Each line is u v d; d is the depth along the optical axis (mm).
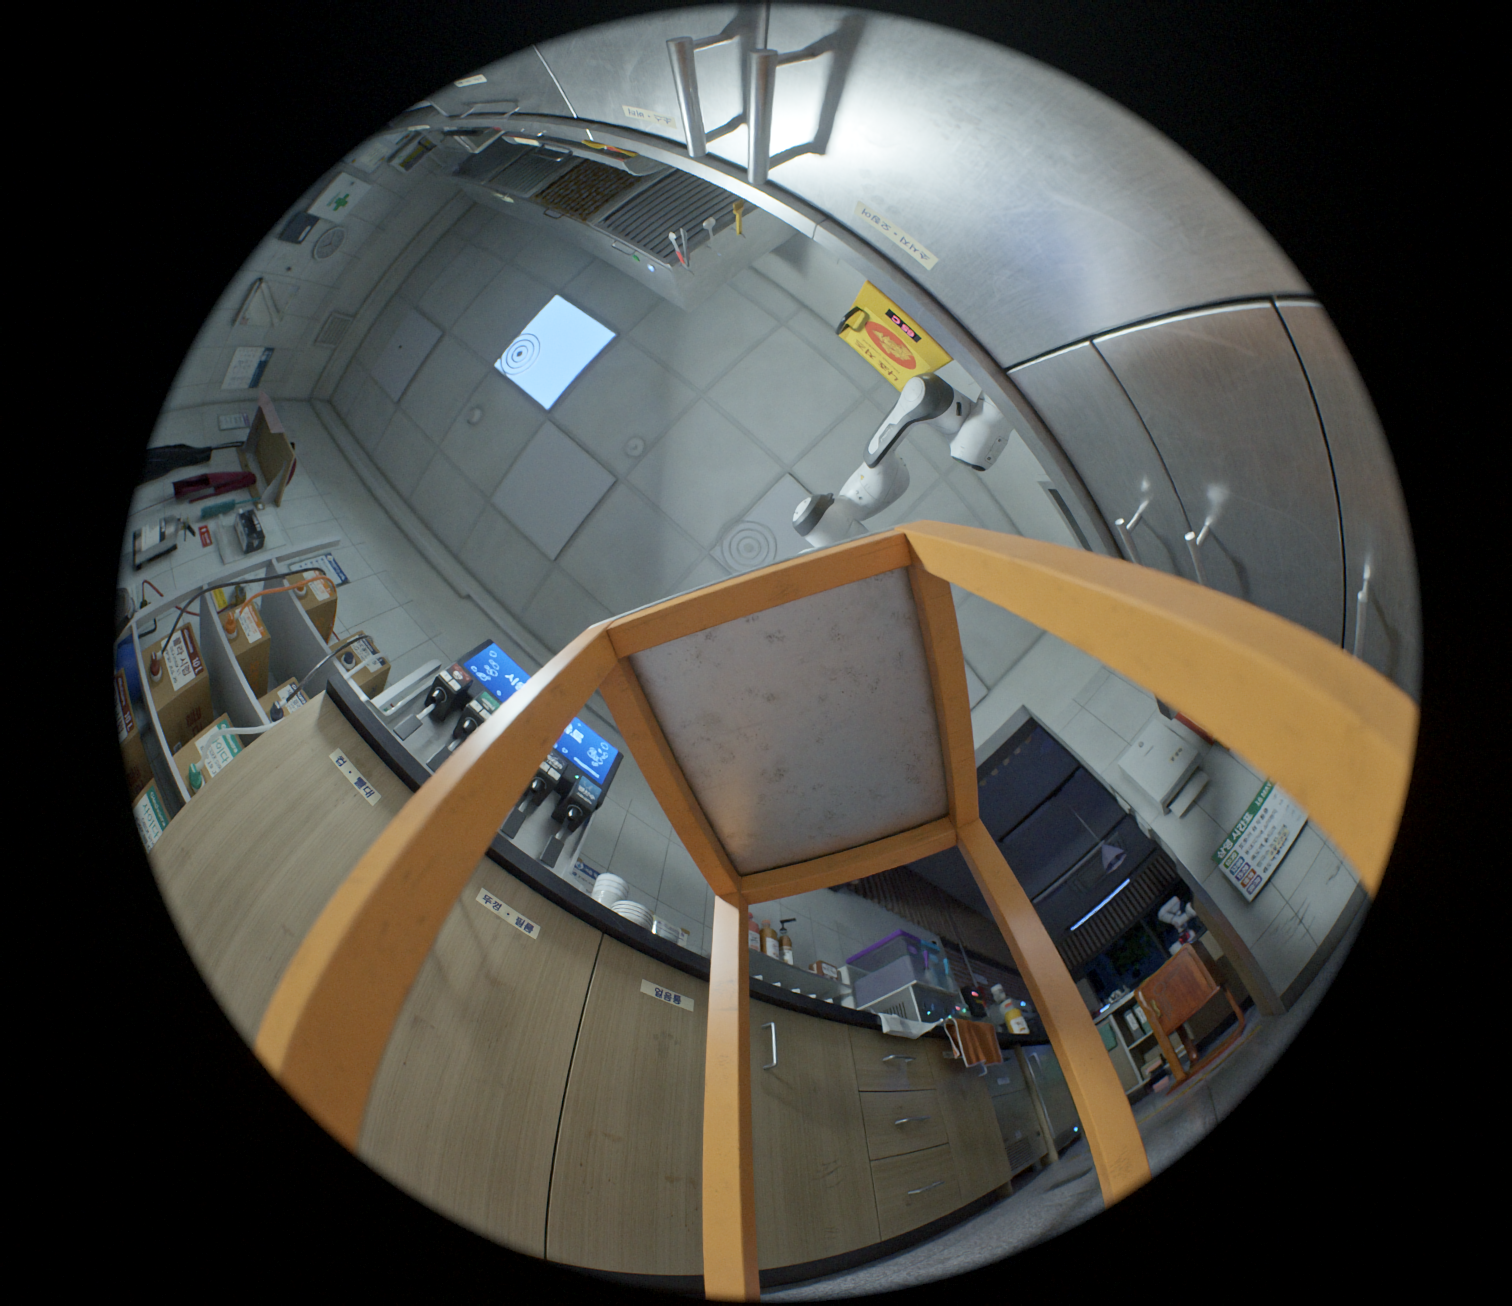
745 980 437
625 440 2047
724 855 570
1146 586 133
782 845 580
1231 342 92
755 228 964
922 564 395
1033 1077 969
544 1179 144
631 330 1832
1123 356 213
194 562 400
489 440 1974
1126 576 149
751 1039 646
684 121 162
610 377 1920
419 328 1591
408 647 1475
